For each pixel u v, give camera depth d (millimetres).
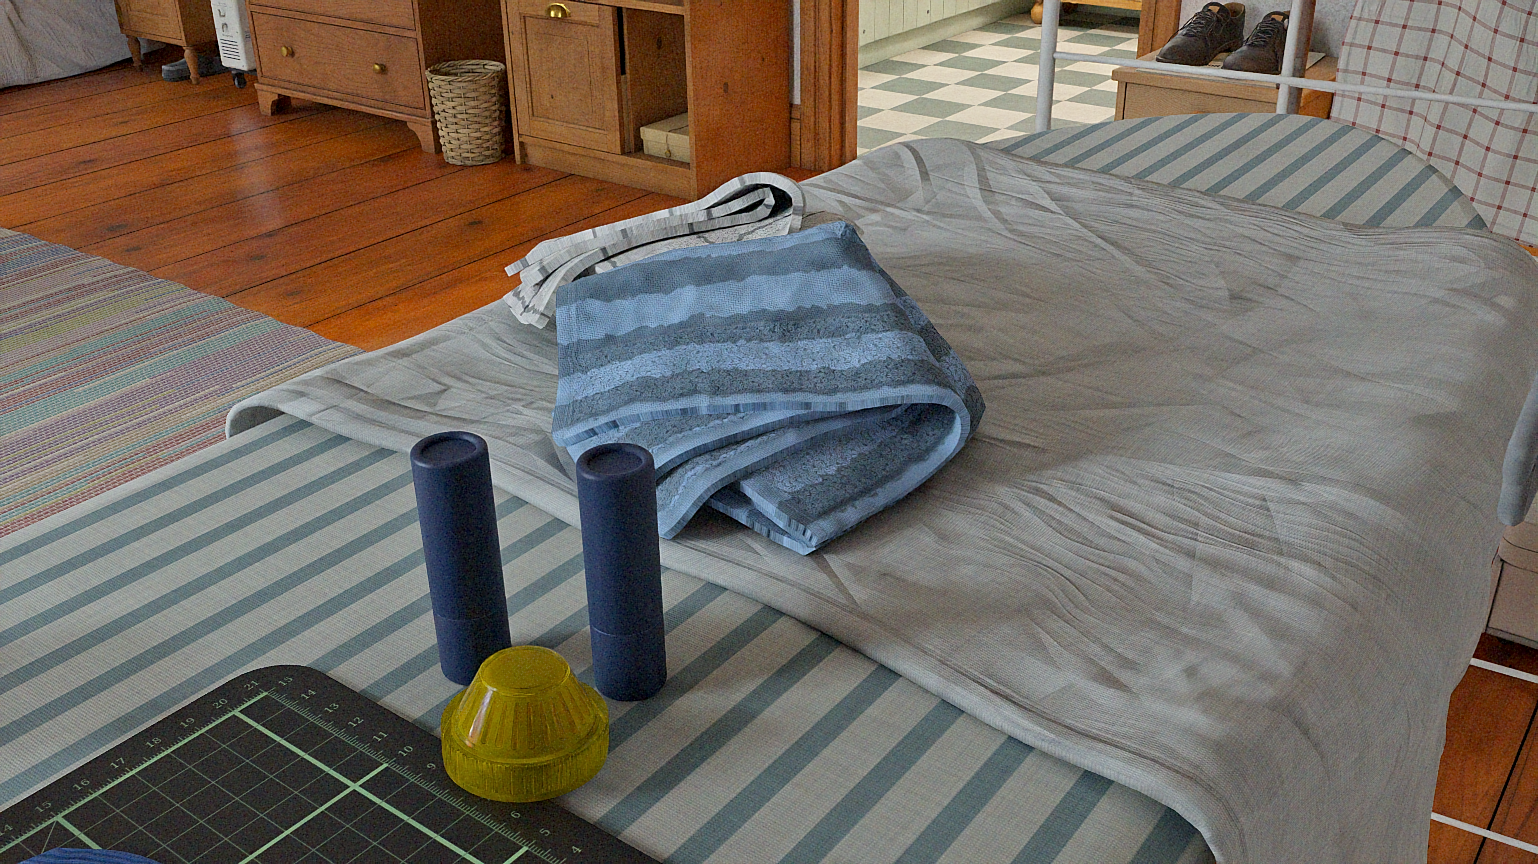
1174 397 537
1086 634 401
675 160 3571
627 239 556
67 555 452
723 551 442
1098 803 344
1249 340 587
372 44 3963
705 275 510
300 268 3152
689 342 492
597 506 354
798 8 3631
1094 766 348
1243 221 719
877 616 410
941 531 453
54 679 394
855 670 393
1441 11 1526
